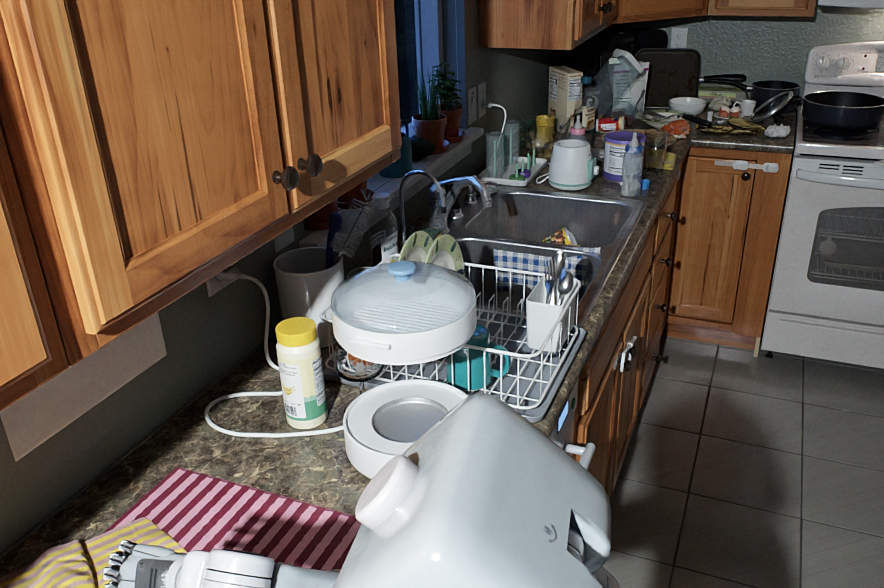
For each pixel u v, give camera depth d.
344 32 1.135
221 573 0.658
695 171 3.012
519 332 1.622
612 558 2.273
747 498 2.483
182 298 1.370
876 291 2.881
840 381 3.067
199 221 0.900
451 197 2.025
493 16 2.454
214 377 1.488
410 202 2.201
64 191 0.717
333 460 1.264
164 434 1.343
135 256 0.812
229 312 1.501
